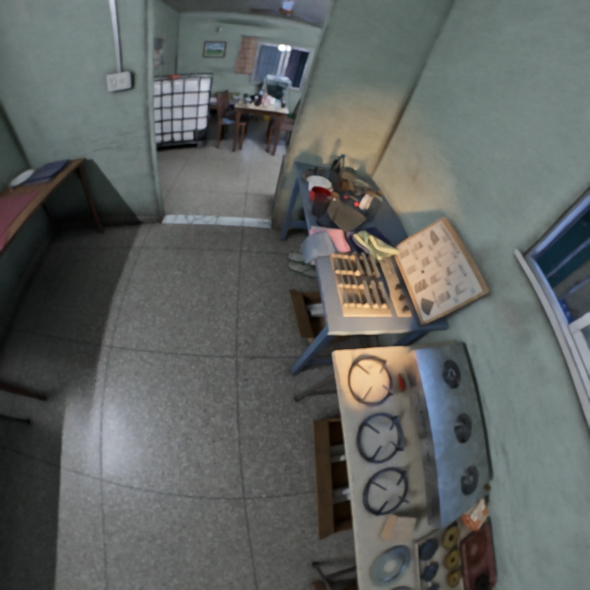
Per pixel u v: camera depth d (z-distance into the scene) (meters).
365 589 0.274
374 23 0.630
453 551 0.324
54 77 0.502
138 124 1.045
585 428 0.239
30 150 0.782
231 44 2.730
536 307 0.501
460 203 0.864
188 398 1.176
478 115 0.613
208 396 1.216
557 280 1.711
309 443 1.190
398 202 1.365
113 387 1.054
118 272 1.484
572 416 0.289
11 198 0.662
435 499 0.423
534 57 0.259
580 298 1.394
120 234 1.682
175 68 2.921
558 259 1.689
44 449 0.629
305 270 1.867
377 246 1.067
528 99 0.354
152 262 1.614
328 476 0.958
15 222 0.597
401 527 0.385
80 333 1.141
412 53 0.763
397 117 1.215
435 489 0.442
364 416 0.630
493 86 0.470
